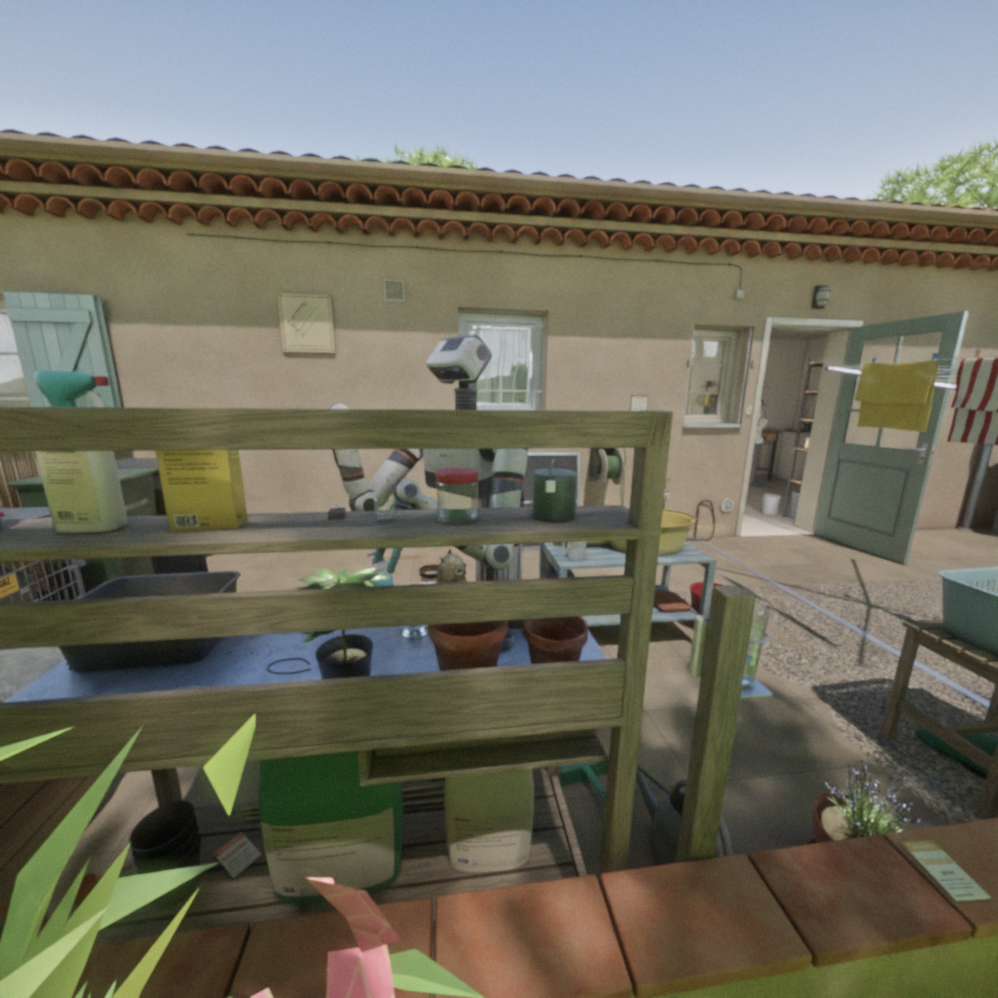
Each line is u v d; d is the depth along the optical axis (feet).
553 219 11.625
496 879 3.767
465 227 11.859
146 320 11.375
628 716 2.764
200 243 11.138
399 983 0.947
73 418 1.962
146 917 3.467
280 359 12.013
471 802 3.695
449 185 10.718
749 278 13.206
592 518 2.669
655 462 2.385
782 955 2.487
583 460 13.854
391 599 2.367
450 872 3.818
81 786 4.753
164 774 4.237
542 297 12.544
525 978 2.376
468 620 2.458
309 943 2.516
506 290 12.371
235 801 5.169
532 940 2.542
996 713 6.381
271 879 3.747
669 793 4.621
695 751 2.895
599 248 12.440
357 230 11.535
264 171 10.151
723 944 2.534
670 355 13.436
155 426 2.014
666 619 8.216
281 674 3.139
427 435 2.188
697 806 2.897
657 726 6.417
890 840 3.146
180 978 2.361
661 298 12.997
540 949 2.501
